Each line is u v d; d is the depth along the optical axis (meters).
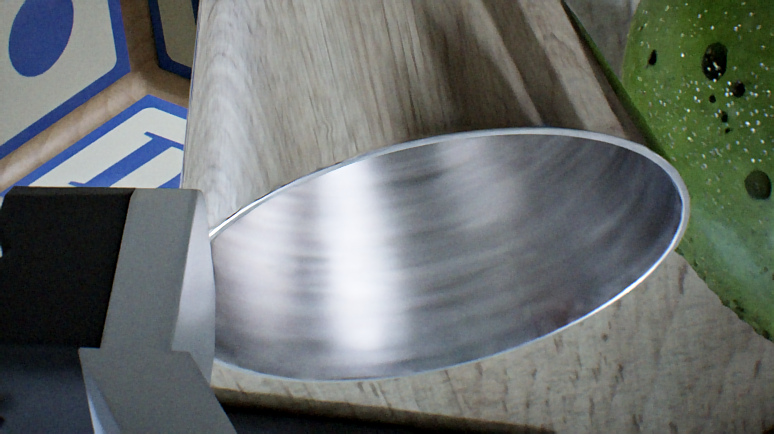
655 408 0.487
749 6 0.274
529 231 0.211
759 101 0.270
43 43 0.277
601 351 0.452
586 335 0.443
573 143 0.207
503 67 0.177
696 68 0.279
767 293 0.279
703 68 0.277
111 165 0.277
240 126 0.181
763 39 0.271
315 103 0.176
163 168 0.280
